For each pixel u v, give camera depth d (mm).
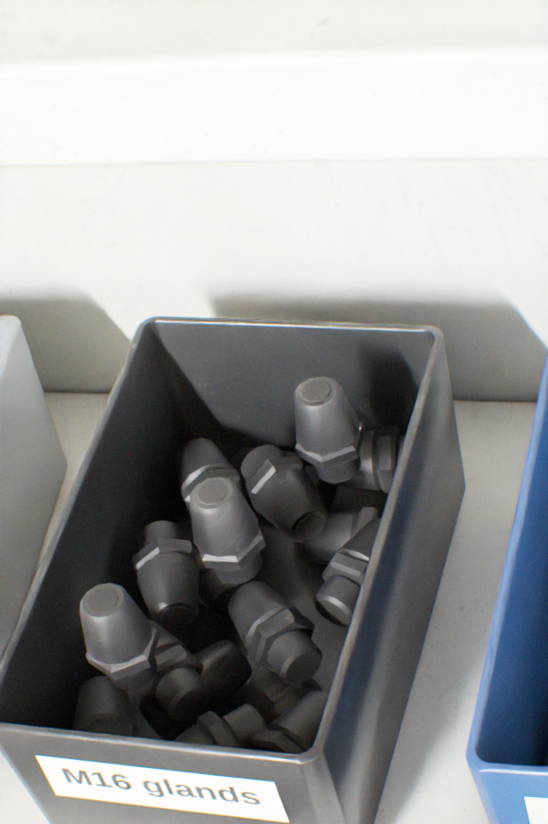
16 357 713
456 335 724
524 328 713
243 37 302
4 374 704
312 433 652
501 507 710
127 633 617
